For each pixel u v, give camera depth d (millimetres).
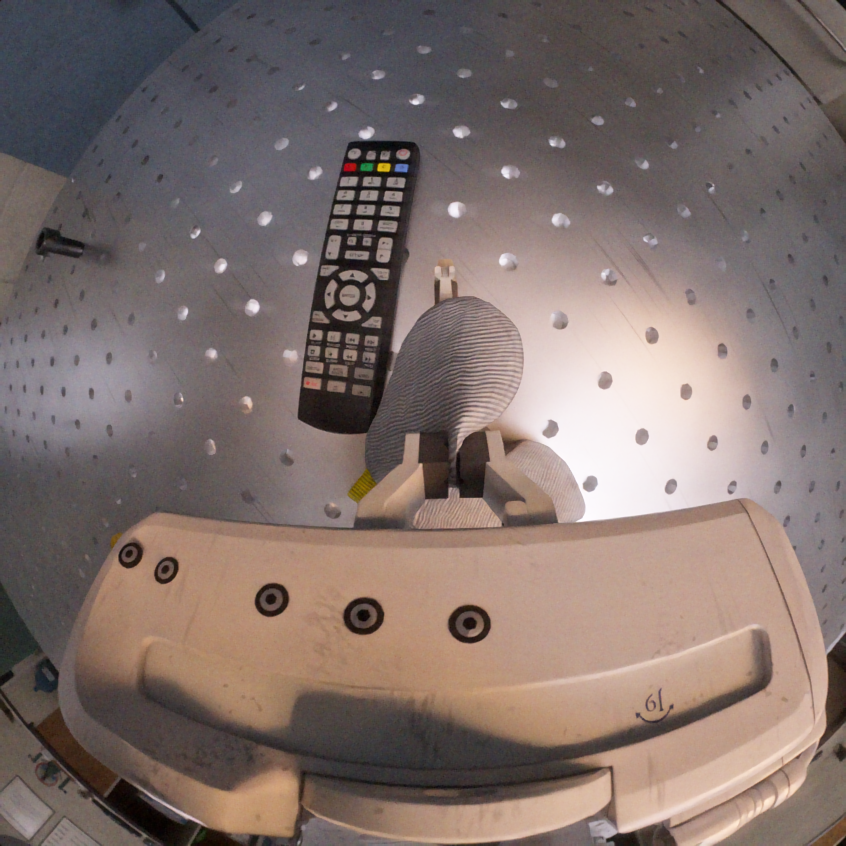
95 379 256
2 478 317
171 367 244
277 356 233
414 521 231
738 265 187
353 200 194
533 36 172
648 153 183
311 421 216
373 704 51
